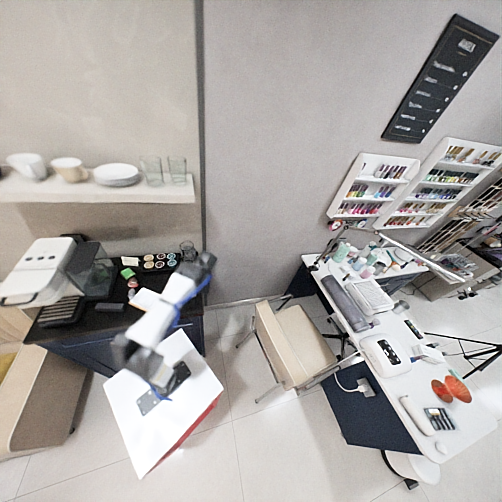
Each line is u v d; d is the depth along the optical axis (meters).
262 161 0.878
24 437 0.787
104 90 0.579
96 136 0.656
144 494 1.025
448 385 0.945
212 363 1.529
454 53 0.739
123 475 1.059
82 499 0.983
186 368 0.750
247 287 1.739
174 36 0.536
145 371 0.392
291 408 1.401
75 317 0.771
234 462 1.162
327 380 1.403
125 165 0.708
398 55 0.708
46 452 1.073
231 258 1.358
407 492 1.189
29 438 0.808
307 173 0.990
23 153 0.640
